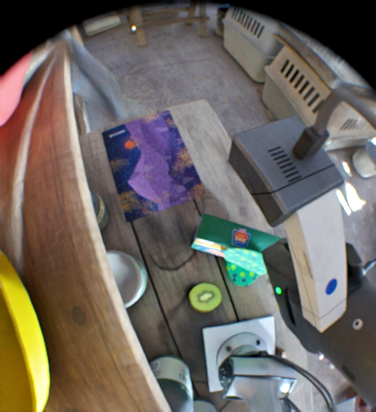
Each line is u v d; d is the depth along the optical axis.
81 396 0.110
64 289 0.116
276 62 0.937
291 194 0.083
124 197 0.455
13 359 0.103
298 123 0.088
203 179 0.462
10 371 0.096
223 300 0.444
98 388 0.111
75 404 0.110
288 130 0.088
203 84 1.393
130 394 0.112
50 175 0.121
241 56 1.297
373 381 0.071
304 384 0.430
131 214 0.452
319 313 0.108
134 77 1.391
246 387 0.285
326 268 0.098
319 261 0.096
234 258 0.355
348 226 1.326
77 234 0.118
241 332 0.429
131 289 0.374
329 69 0.560
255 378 0.289
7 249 0.117
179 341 0.436
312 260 0.095
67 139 0.123
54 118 0.124
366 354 0.084
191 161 0.463
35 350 0.065
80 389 0.111
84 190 0.124
